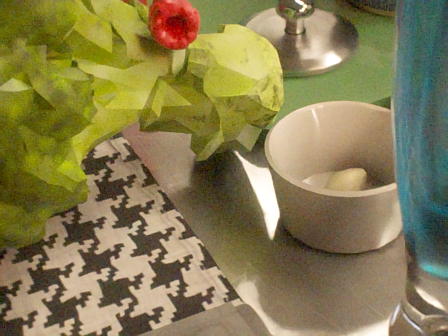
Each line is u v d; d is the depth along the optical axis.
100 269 0.433
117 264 0.435
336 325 0.405
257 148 0.500
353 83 0.522
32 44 0.372
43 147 0.382
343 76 0.527
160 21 0.422
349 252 0.435
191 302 0.416
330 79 0.525
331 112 0.463
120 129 0.423
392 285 0.422
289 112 0.503
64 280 0.429
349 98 0.511
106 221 0.458
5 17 0.364
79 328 0.407
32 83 0.371
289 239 0.446
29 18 0.366
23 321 0.410
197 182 0.480
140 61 0.434
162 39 0.425
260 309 0.413
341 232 0.426
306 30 0.548
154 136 0.511
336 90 0.517
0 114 0.366
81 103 0.379
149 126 0.461
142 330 0.405
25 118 0.374
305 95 0.514
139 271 0.430
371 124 0.462
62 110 0.376
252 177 0.482
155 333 0.400
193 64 0.431
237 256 0.439
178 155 0.498
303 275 0.428
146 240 0.447
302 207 0.425
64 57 0.420
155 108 0.427
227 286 0.423
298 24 0.542
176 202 0.469
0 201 0.398
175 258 0.435
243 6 0.590
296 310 0.412
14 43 0.367
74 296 0.420
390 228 0.433
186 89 0.443
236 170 0.487
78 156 0.398
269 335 0.398
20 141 0.378
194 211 0.464
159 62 0.437
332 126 0.466
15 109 0.368
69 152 0.396
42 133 0.379
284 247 0.442
